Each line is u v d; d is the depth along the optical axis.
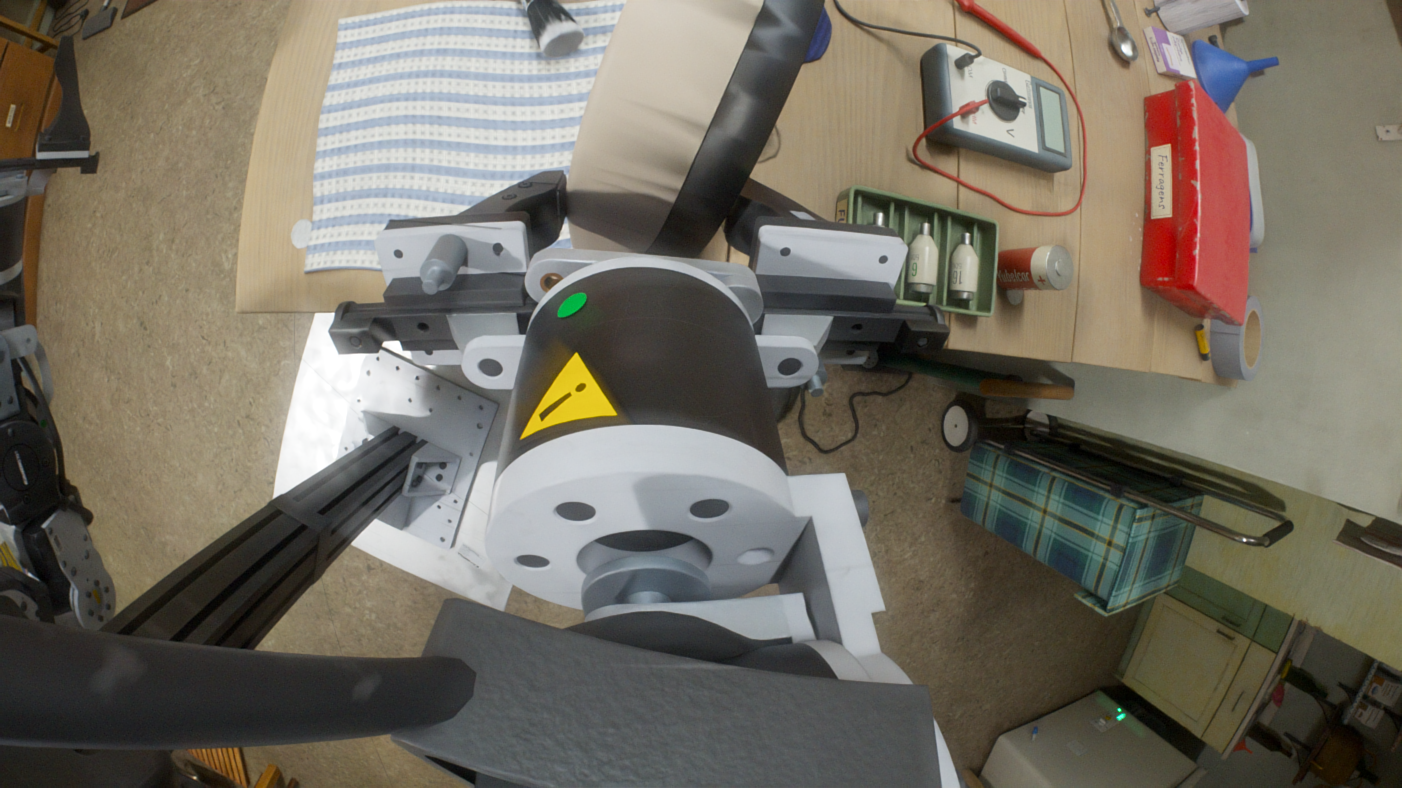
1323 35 0.249
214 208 0.829
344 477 0.444
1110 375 0.779
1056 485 0.988
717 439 0.074
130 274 0.755
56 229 0.583
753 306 0.117
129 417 0.812
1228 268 0.363
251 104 0.806
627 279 0.096
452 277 0.109
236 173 0.834
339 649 1.096
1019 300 0.379
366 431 0.578
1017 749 1.668
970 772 1.789
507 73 0.264
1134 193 0.402
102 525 0.791
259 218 0.235
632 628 0.055
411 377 0.634
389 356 0.621
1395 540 0.285
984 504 1.223
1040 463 1.064
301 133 0.233
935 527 1.476
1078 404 0.856
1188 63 0.389
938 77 0.307
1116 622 1.913
